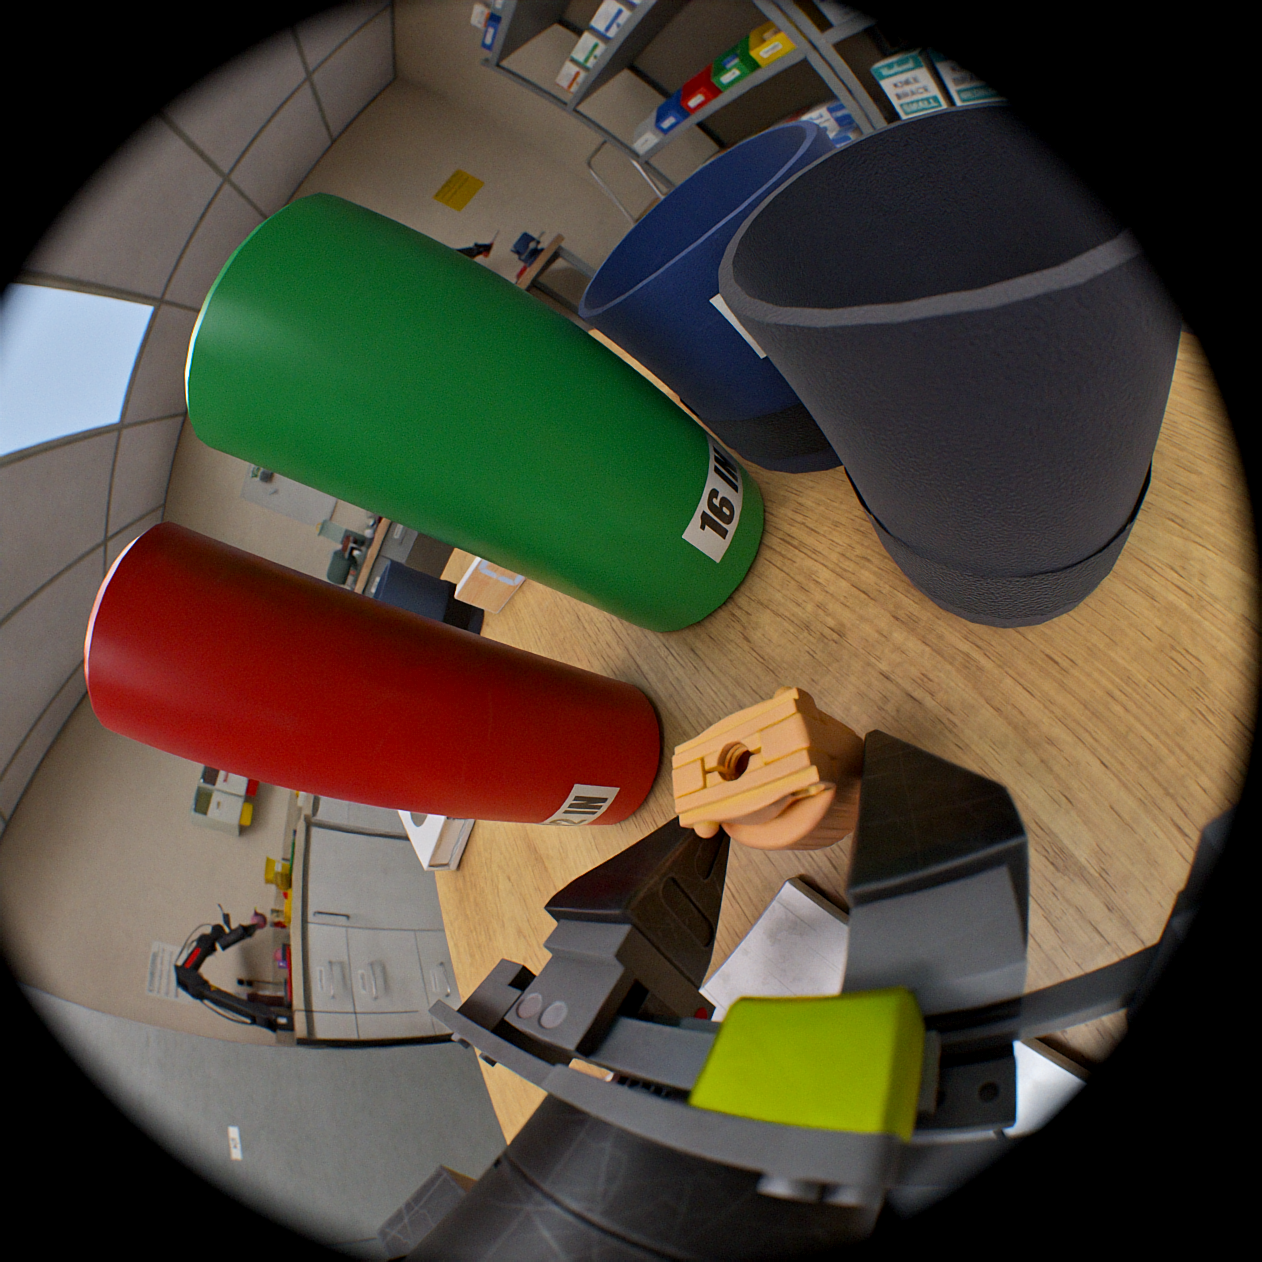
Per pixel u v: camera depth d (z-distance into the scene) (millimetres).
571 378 135
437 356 109
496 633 476
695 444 177
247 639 107
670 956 66
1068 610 78
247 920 1040
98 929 484
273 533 2039
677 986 62
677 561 191
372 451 122
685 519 179
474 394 120
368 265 86
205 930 863
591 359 141
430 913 1292
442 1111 560
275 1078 400
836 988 96
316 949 892
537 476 145
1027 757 83
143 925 661
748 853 163
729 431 198
